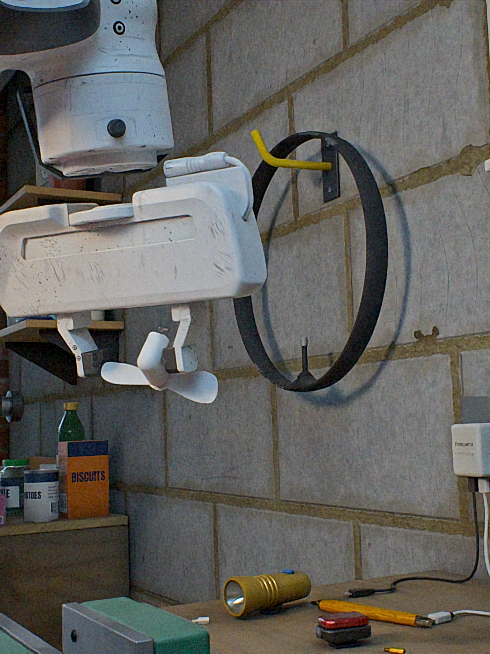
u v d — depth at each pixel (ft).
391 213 4.154
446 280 3.821
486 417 3.430
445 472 3.801
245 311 4.904
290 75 4.949
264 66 5.199
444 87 3.859
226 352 5.529
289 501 4.865
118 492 7.036
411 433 3.998
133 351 6.831
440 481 3.827
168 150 2.037
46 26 1.731
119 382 2.076
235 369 5.424
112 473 7.156
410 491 3.995
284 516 4.906
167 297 1.931
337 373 4.119
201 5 5.935
